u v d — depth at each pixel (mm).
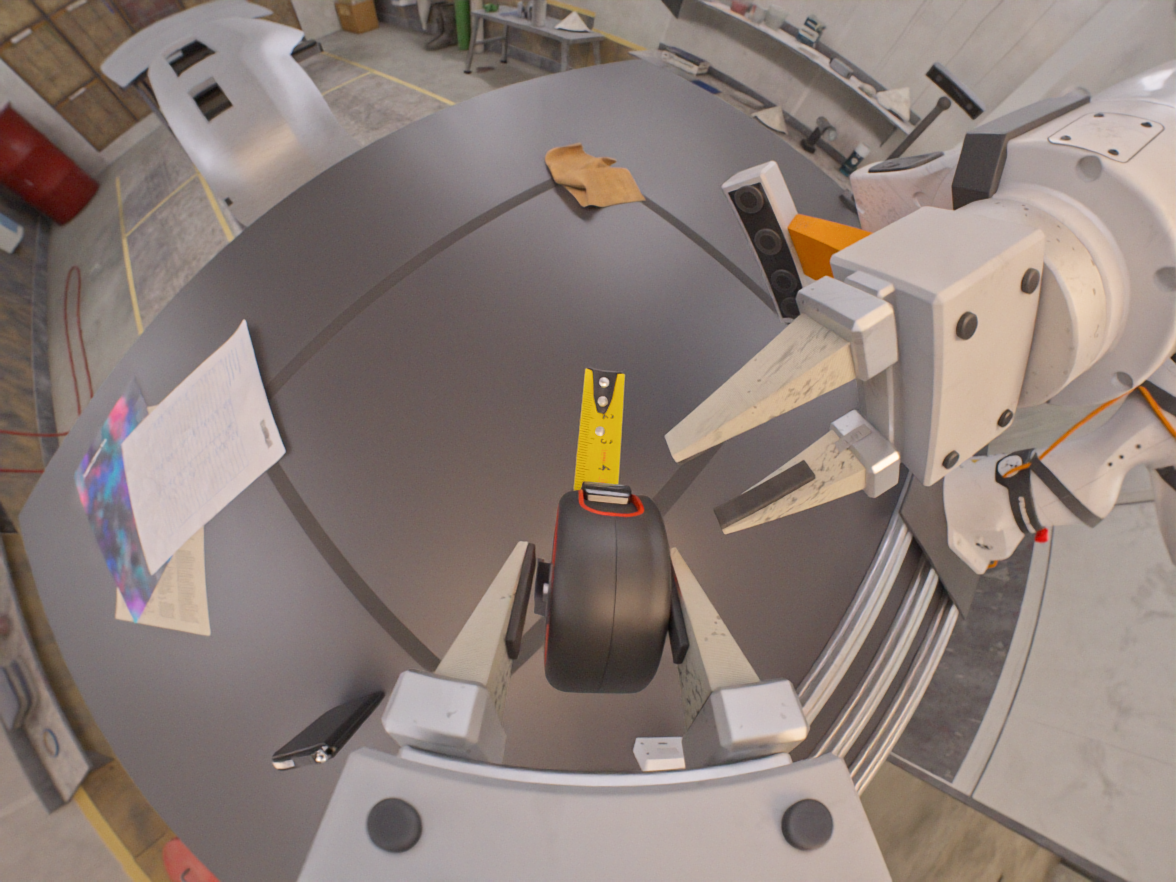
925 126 332
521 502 329
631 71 573
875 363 58
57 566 171
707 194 473
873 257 61
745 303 426
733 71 1193
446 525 312
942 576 355
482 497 324
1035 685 588
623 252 412
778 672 328
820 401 413
